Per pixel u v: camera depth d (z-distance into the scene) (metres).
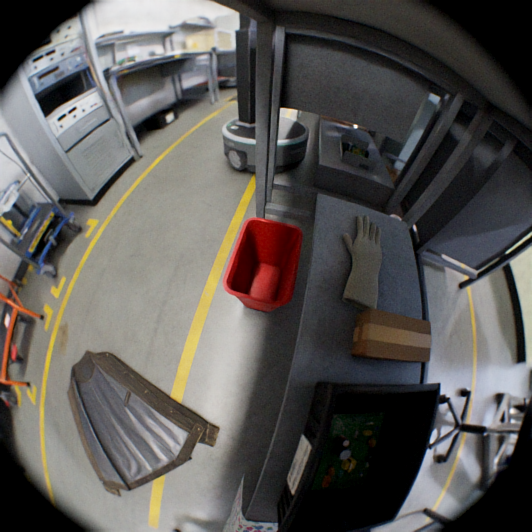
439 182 0.384
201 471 0.408
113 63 0.600
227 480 0.396
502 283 0.808
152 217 0.943
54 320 0.618
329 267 0.486
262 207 0.765
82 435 0.353
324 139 0.854
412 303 0.440
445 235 0.575
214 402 0.560
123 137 1.000
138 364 0.598
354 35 0.145
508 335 0.571
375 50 0.211
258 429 0.517
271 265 0.814
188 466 0.413
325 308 0.435
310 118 1.744
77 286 0.729
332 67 0.335
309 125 1.610
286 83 0.432
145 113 1.606
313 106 0.492
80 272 0.769
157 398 0.528
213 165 1.168
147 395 0.528
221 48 1.436
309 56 0.319
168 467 0.393
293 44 0.289
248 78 0.668
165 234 0.887
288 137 0.904
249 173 1.120
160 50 1.023
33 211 0.622
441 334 0.661
